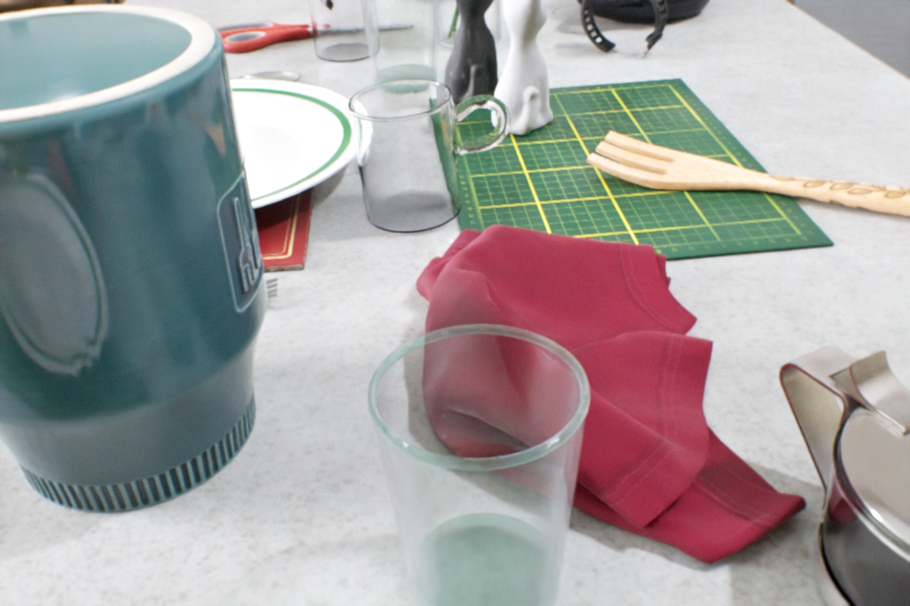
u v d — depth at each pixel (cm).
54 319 31.0
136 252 31.0
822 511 34.9
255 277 37.3
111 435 34.8
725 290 50.6
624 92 76.5
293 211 60.1
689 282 51.5
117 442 35.3
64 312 30.9
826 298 49.5
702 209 58.2
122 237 30.5
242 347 36.8
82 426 33.8
